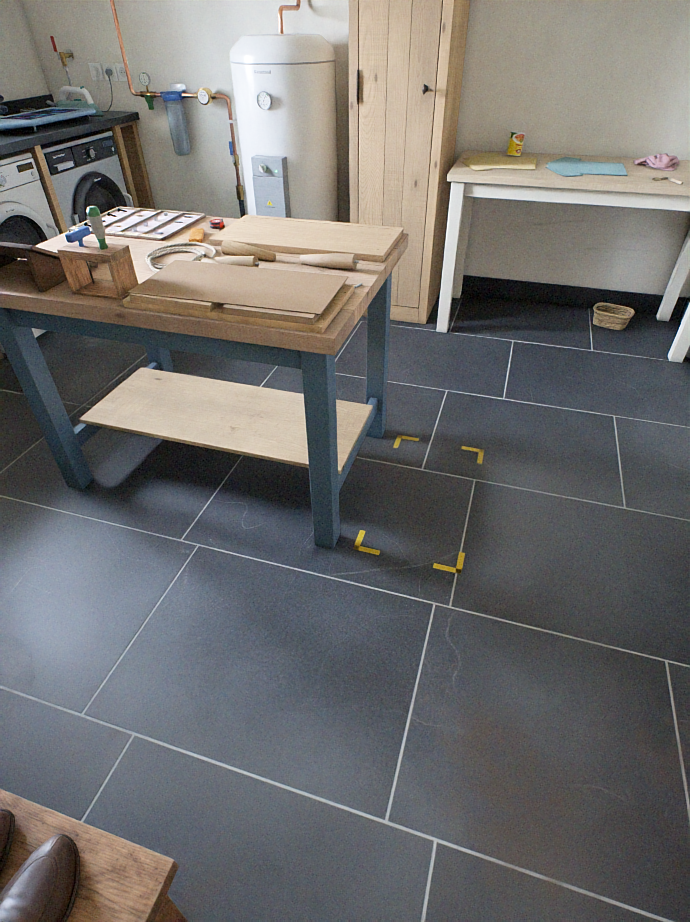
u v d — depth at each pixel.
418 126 2.495
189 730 1.347
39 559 1.777
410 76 2.387
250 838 1.169
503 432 2.287
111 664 1.487
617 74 2.554
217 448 1.887
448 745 1.313
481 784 1.246
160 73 3.156
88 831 0.796
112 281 1.522
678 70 2.482
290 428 1.957
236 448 1.870
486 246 3.204
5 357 2.836
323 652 1.508
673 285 2.957
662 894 1.088
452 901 1.083
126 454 2.198
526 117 2.762
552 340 2.920
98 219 1.332
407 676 1.451
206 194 3.526
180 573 1.727
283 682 1.442
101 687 1.437
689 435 2.258
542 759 1.287
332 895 1.092
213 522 1.899
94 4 3.038
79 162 3.031
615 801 1.217
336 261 1.551
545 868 1.123
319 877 1.115
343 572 1.723
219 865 1.133
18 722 1.367
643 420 2.345
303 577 1.709
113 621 1.592
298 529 1.869
